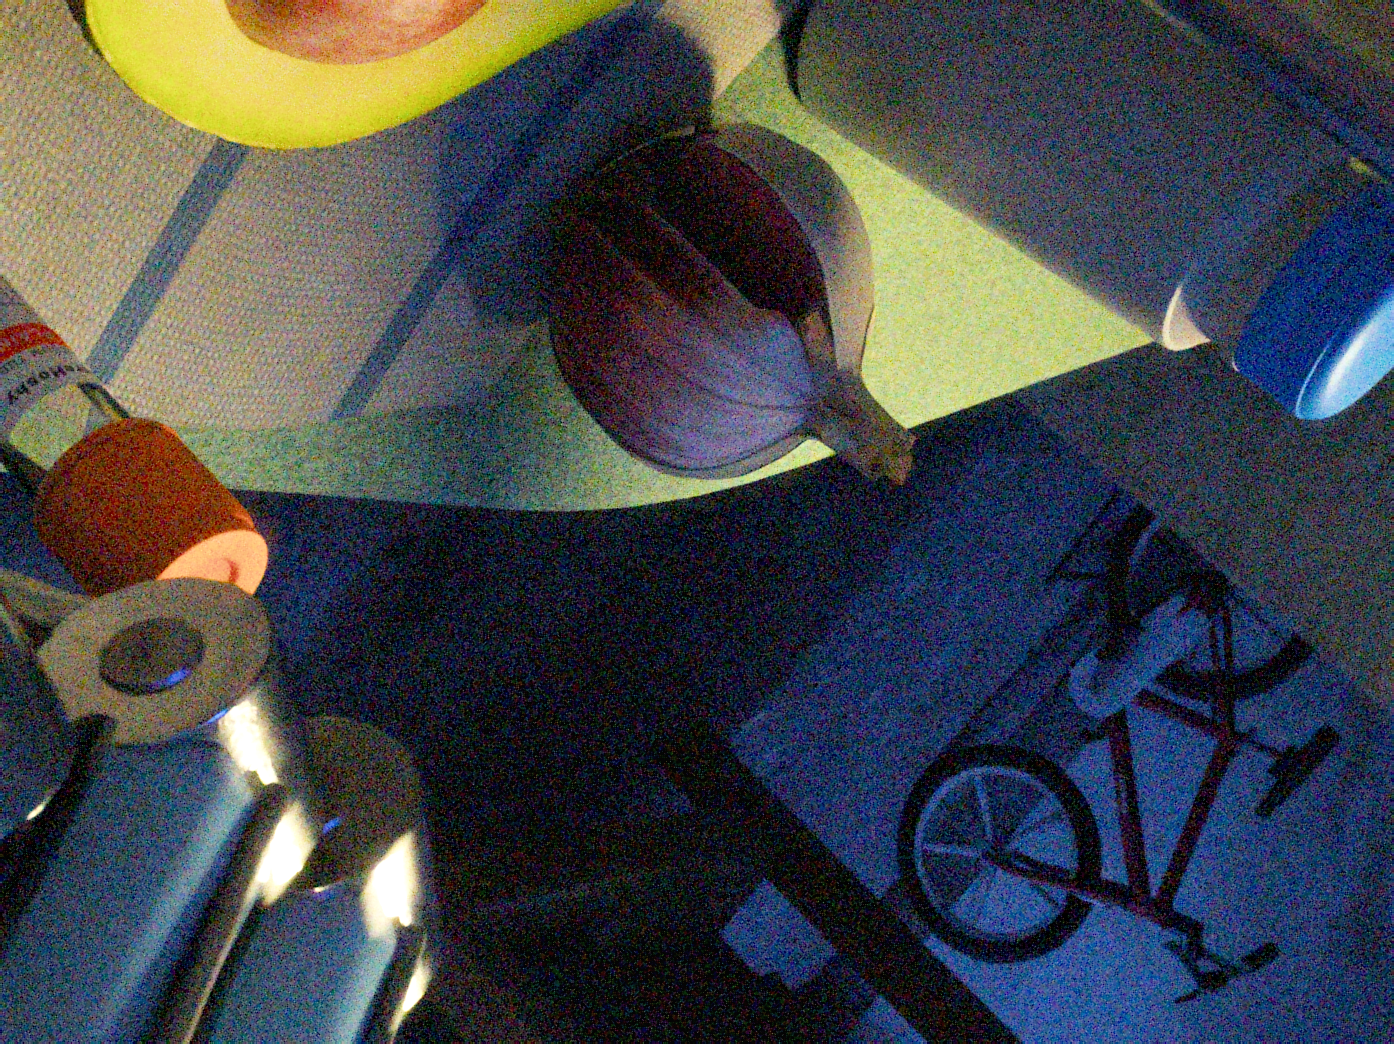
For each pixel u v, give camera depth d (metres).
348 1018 0.156
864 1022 4.636
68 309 0.303
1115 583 4.042
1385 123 0.244
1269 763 4.250
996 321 0.542
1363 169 0.666
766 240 0.358
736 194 0.358
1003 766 4.142
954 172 0.380
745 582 2.969
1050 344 0.578
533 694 2.729
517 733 2.773
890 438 0.356
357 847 0.161
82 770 0.139
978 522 3.478
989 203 0.379
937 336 0.522
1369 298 0.347
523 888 2.481
